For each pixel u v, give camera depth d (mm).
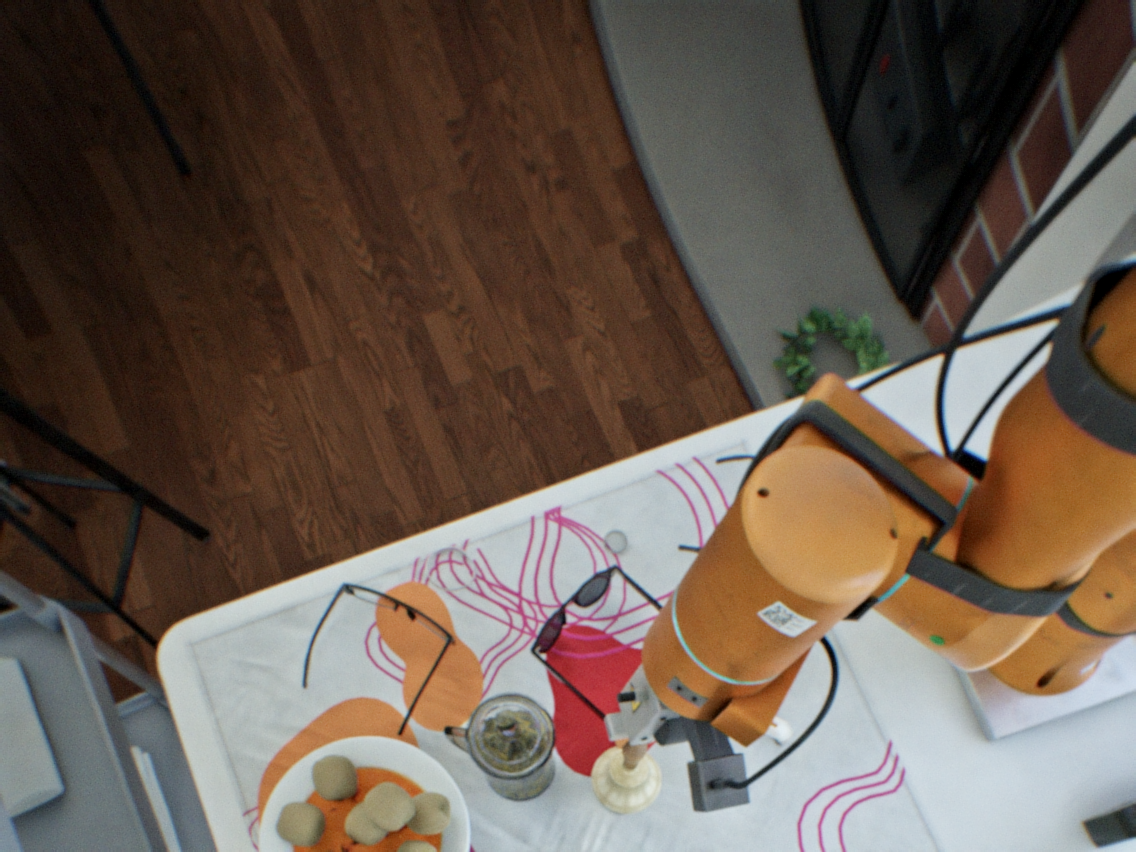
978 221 1584
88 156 1895
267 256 1876
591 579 895
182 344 1836
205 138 1912
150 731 1504
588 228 1897
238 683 923
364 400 1815
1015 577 472
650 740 710
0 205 1870
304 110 1930
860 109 1779
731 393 1824
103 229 1874
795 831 898
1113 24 1370
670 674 570
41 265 1855
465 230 1893
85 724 1153
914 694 927
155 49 1932
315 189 1904
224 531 1759
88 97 1912
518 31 1965
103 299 1849
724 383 1829
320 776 838
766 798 904
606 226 1898
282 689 922
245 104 1926
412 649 931
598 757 911
